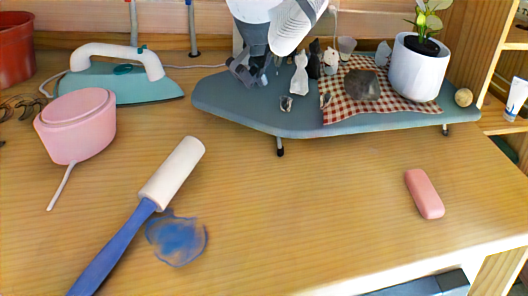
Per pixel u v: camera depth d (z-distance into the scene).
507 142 1.116
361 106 0.582
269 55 0.319
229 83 0.598
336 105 0.574
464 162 0.569
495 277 0.598
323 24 0.969
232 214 0.408
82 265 0.329
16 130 0.496
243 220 0.402
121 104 0.586
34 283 0.309
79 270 0.324
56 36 0.751
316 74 0.648
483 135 0.660
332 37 0.984
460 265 0.585
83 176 0.432
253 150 0.525
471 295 0.663
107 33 0.784
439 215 0.438
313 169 0.503
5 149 0.458
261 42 0.274
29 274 0.315
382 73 0.734
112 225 0.373
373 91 0.569
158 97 0.610
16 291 0.301
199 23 0.856
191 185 0.442
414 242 0.405
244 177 0.469
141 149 0.494
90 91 0.491
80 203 0.394
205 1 0.838
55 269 0.322
